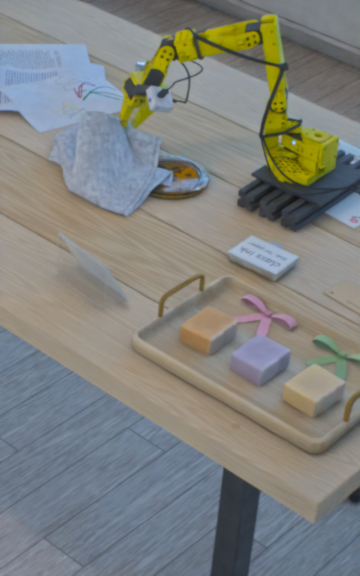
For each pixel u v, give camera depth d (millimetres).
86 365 1881
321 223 2209
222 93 2559
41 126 2403
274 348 1870
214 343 1885
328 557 2633
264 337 1889
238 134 2433
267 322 1962
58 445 2839
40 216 2165
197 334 1886
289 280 2068
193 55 2162
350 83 4323
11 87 2476
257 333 1939
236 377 1857
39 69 2560
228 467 1764
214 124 2458
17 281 2014
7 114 2431
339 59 4457
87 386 3002
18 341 3115
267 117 2210
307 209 2180
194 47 2155
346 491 1730
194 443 1791
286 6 4469
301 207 2194
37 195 2216
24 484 2737
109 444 2852
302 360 1899
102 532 2644
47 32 2721
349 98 4237
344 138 2449
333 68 4403
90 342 1907
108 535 2639
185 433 1795
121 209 2184
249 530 1905
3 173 2265
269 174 2250
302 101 2556
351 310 2016
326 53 4482
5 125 2398
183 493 2749
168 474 2791
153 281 2041
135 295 2007
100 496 2725
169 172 2265
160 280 2044
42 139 2367
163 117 2465
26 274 2031
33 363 3054
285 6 4472
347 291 2052
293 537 2670
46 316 1949
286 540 2662
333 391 1806
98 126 2208
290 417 1797
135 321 1955
